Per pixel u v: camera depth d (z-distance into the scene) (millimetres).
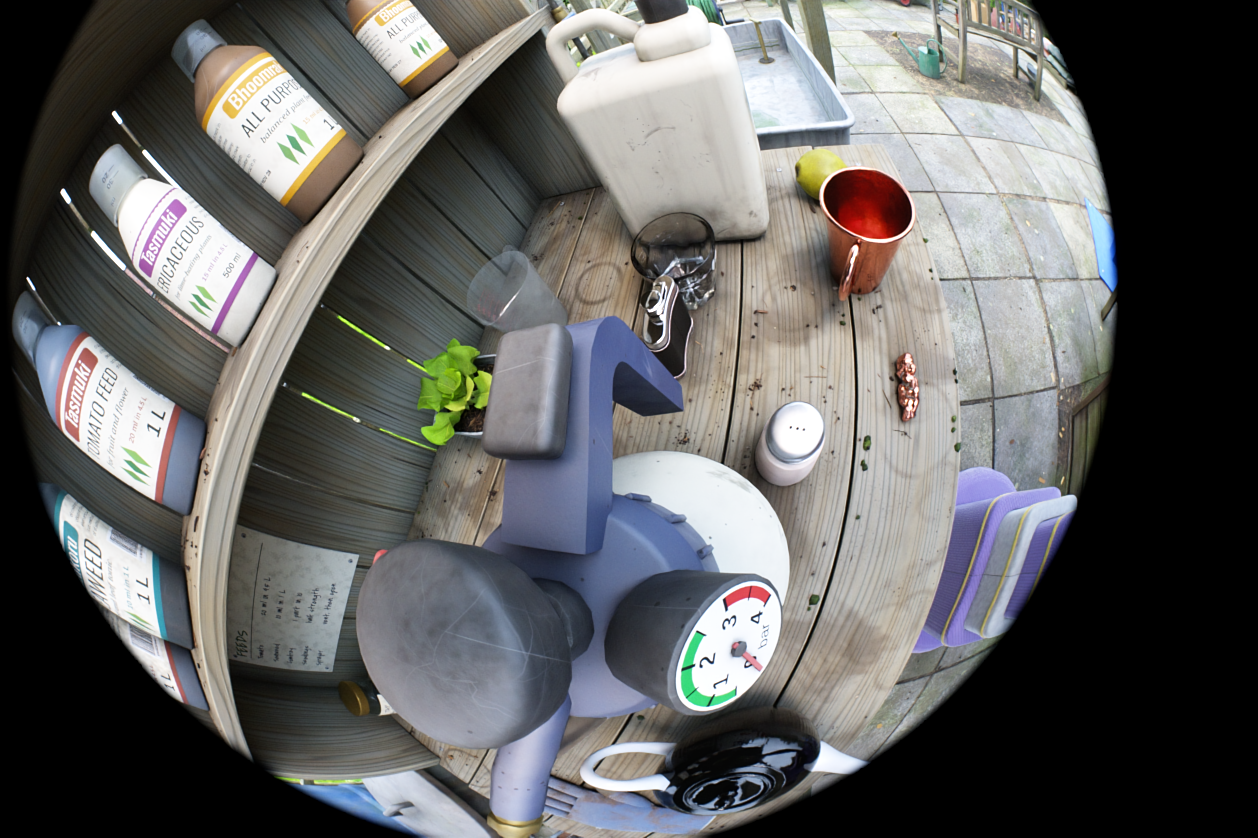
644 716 142
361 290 378
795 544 194
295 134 195
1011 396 382
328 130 220
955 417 151
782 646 139
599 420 92
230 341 170
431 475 431
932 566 96
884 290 255
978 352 554
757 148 283
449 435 319
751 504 114
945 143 893
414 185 445
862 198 251
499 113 506
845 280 212
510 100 478
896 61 1288
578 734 114
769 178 409
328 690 180
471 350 364
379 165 198
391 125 293
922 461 159
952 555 226
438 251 476
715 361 329
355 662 251
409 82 299
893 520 151
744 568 90
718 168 301
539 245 586
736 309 345
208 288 145
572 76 317
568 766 108
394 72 289
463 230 514
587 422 86
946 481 132
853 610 124
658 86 251
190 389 197
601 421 93
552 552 80
